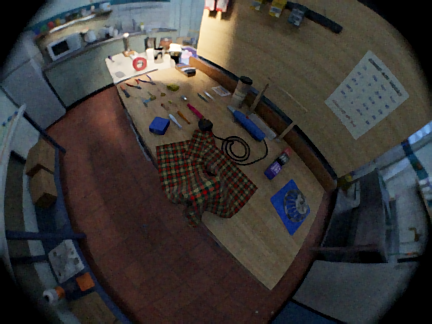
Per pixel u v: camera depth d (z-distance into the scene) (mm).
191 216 276
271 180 435
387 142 187
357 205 1213
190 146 420
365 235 506
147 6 1005
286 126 511
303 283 769
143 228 904
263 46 399
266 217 367
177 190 305
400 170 586
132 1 785
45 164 583
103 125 1251
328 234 985
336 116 339
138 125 425
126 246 789
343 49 180
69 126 1109
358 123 271
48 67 509
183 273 798
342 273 510
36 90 515
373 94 176
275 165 420
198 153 412
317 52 260
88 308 248
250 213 365
